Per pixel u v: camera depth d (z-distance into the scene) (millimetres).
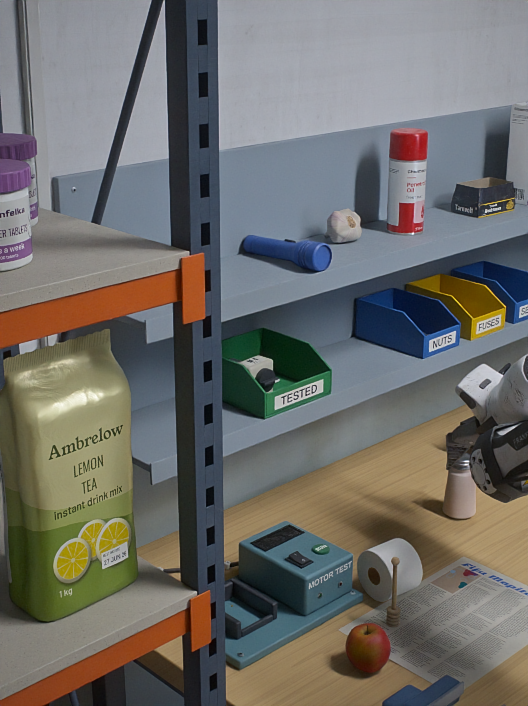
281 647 1557
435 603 1660
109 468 1208
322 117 1881
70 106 1532
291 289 1658
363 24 1892
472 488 1888
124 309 1095
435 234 1932
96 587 1237
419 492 1998
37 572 1187
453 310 2054
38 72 1465
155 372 1748
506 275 2243
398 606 1652
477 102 2169
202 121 1097
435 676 1493
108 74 1561
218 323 1184
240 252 1809
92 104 1556
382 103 1977
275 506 1948
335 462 2113
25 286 1014
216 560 1278
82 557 1211
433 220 2029
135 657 1232
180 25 1059
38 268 1070
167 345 1751
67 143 1544
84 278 1048
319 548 1649
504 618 1622
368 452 2155
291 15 1772
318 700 1447
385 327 1997
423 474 2066
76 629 1198
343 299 2018
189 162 1099
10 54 1447
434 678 1489
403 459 2126
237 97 1738
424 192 1915
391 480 2043
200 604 1274
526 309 2147
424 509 1938
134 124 1615
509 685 1475
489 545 1822
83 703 1843
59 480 1161
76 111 1540
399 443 2194
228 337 1840
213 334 1183
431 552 1801
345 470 2081
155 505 1842
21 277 1041
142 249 1137
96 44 1535
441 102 2092
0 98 1401
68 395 1157
